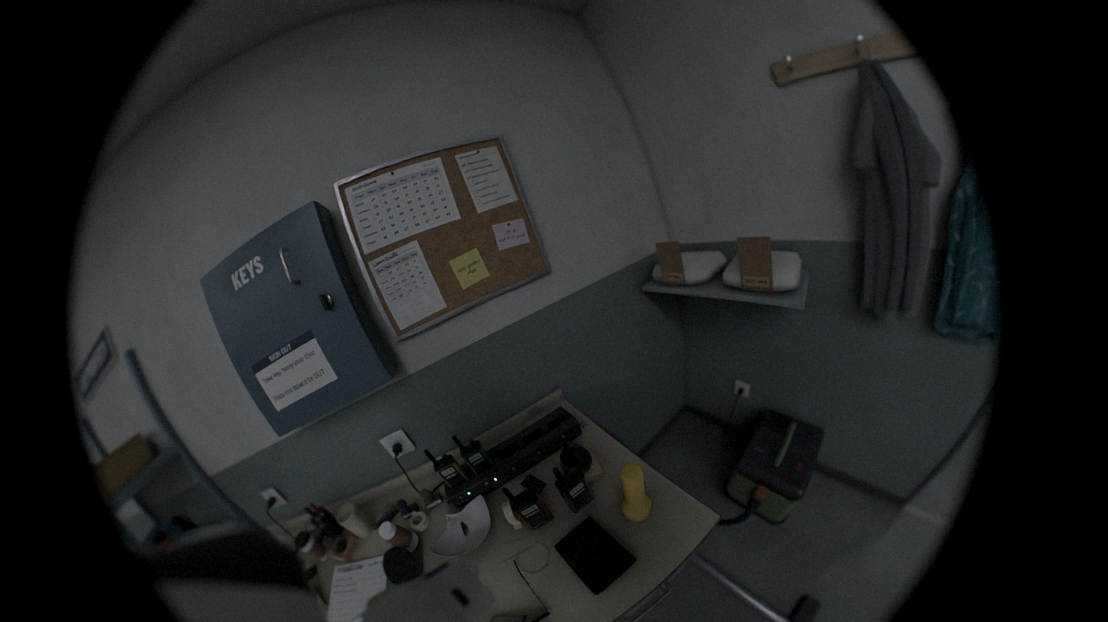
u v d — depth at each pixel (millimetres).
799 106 255
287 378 359
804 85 200
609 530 347
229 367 325
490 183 597
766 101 335
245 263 281
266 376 331
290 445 429
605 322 865
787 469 441
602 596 225
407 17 347
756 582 298
